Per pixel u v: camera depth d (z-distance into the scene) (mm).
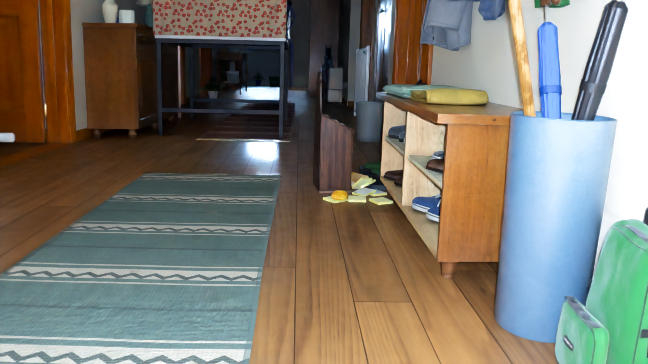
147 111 4193
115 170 2808
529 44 1643
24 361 991
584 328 901
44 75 3571
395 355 1077
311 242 1760
